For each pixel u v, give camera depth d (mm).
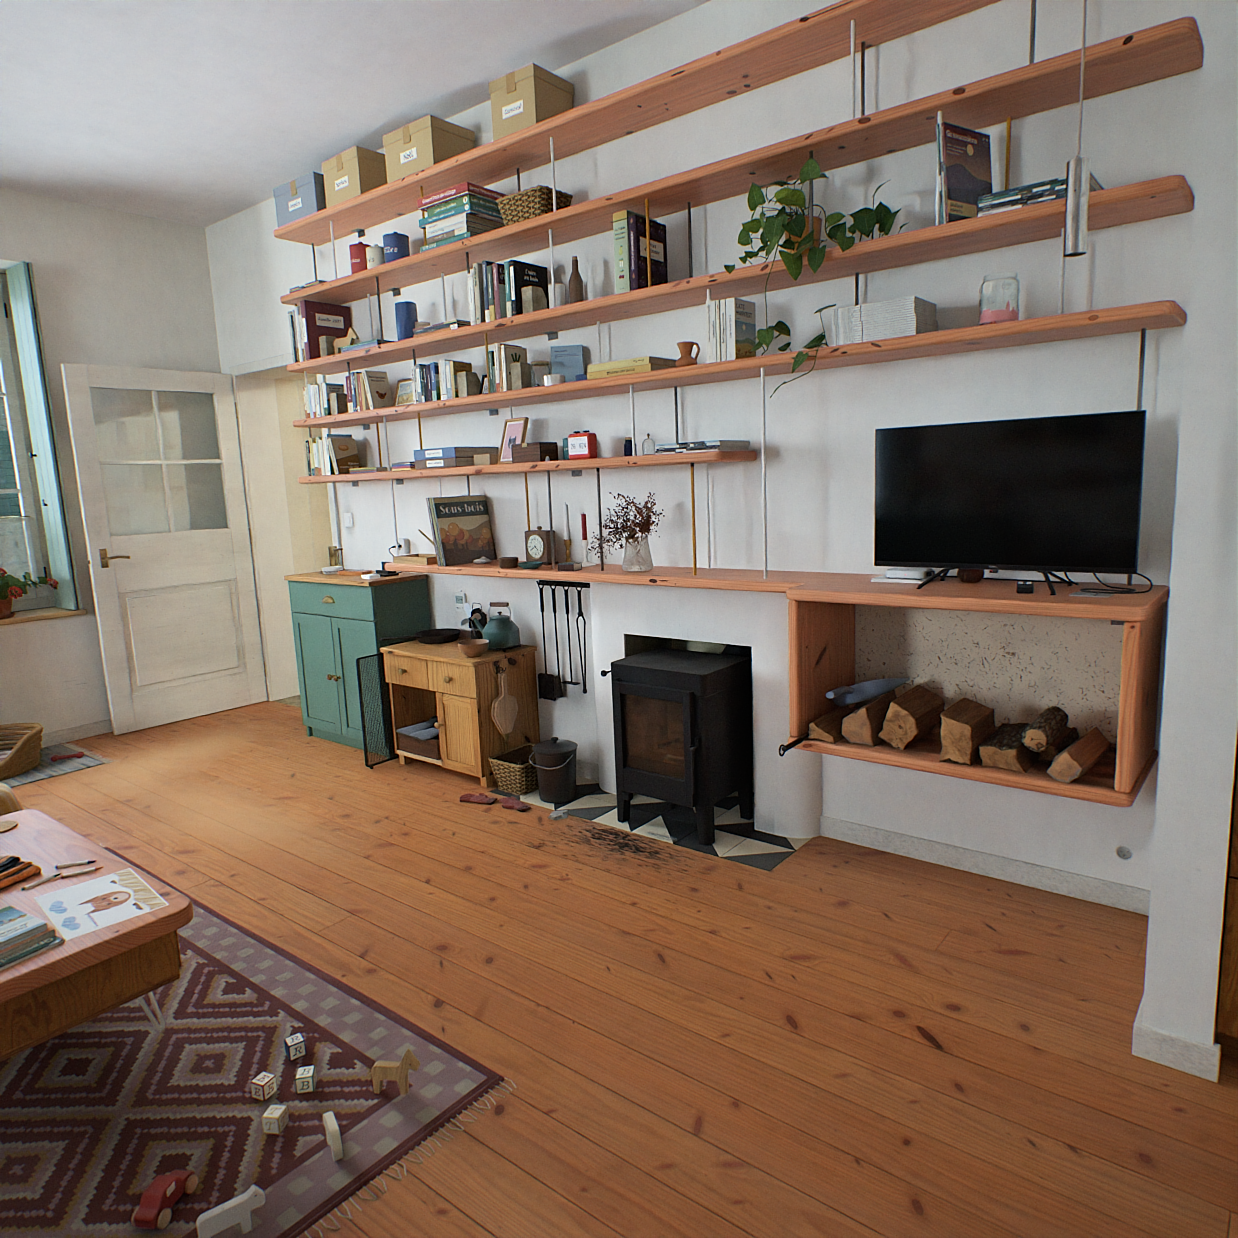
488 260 3813
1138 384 2360
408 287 4252
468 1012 2250
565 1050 2084
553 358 3592
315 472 4592
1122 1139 1741
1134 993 2213
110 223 4938
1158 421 2390
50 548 4950
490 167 3596
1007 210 2311
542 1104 1906
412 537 4533
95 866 2233
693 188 2971
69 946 1836
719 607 3274
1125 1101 1843
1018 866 2803
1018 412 2609
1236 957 1850
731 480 3271
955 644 2834
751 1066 2000
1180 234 2295
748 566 3282
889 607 2956
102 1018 2281
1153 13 2259
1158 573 2445
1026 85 2268
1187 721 1827
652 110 3104
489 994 2325
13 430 4907
